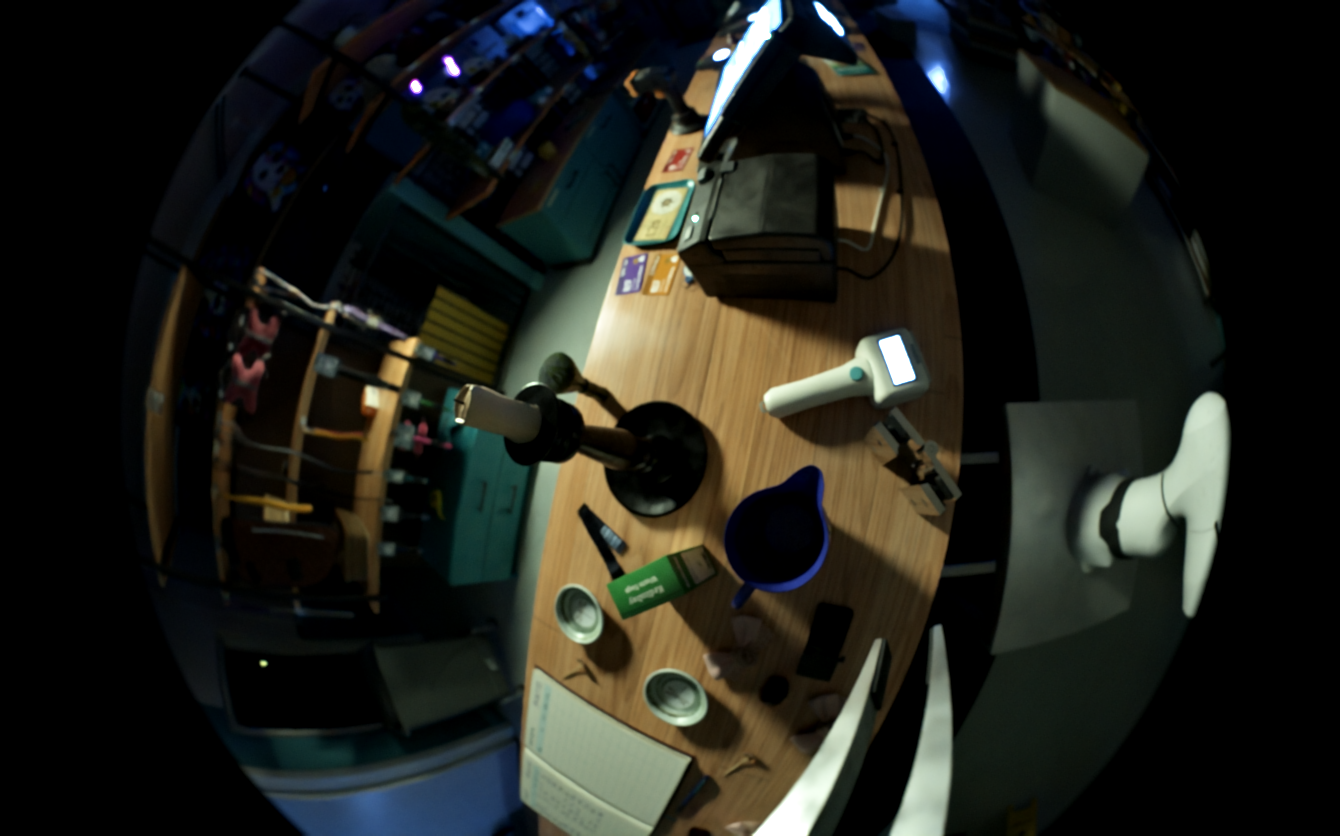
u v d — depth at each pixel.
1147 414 0.453
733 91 0.278
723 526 0.423
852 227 0.433
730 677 0.364
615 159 1.972
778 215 0.325
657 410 0.495
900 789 0.637
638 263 0.589
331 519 1.087
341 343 1.064
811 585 0.359
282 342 0.803
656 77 0.496
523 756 0.439
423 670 1.118
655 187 0.617
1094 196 0.528
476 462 1.456
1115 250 0.566
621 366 0.549
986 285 1.040
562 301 2.087
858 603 0.329
